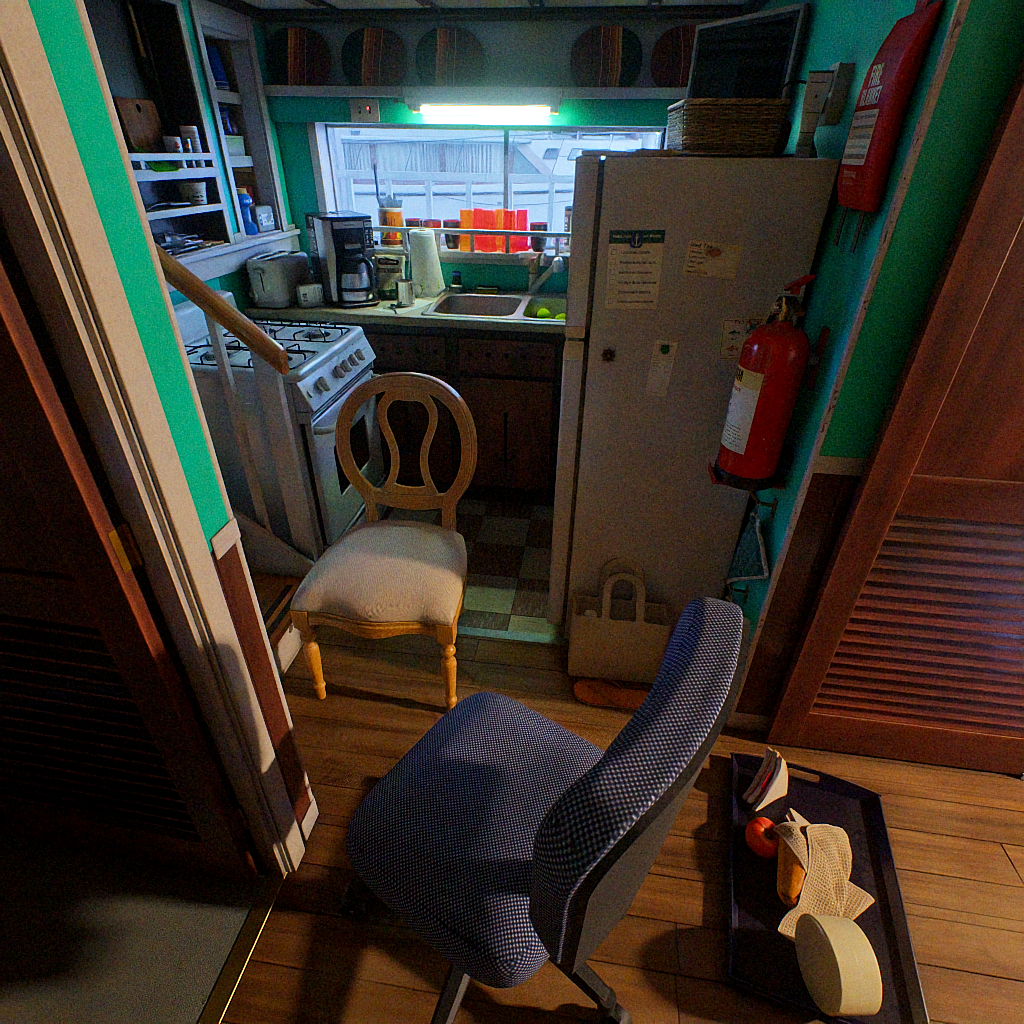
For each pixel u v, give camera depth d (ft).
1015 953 4.308
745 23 5.639
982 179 3.214
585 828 1.883
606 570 6.226
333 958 4.208
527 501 9.590
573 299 4.844
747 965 4.191
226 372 5.784
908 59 3.228
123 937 4.307
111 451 2.723
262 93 8.356
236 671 3.585
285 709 4.344
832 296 4.210
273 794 4.200
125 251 2.532
